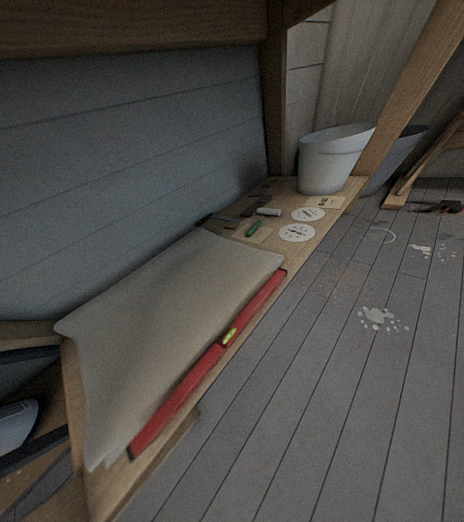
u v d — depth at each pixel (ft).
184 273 1.402
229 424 1.182
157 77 1.060
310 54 1.997
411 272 1.677
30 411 1.187
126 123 1.068
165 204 1.595
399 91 1.253
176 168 1.484
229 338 0.811
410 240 1.967
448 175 2.675
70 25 0.680
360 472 0.913
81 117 0.914
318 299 1.707
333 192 1.820
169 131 1.280
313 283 1.860
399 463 0.904
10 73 0.701
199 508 0.954
